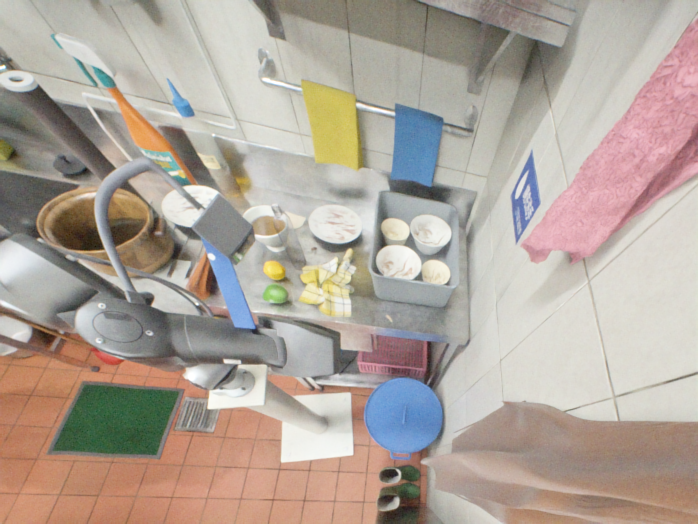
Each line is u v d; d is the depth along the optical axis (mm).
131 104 614
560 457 283
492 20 337
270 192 798
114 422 1258
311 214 772
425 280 732
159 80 584
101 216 198
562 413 310
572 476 193
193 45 531
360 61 542
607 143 211
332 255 764
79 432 1220
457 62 537
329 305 689
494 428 534
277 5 478
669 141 186
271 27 503
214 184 771
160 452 1252
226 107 612
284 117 637
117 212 639
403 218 803
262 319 288
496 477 330
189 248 690
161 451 1254
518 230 513
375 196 808
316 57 540
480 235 772
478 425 641
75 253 271
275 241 681
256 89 591
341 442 1404
